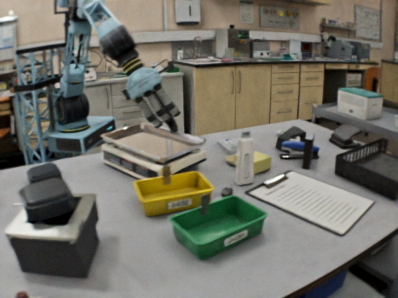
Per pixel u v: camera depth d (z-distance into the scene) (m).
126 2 3.368
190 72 3.422
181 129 3.543
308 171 1.032
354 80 4.581
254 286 0.560
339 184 0.932
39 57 3.143
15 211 0.807
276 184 0.939
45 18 3.034
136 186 0.847
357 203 0.808
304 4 4.409
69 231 0.555
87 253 0.606
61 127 1.467
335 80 4.631
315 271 0.583
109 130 1.659
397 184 0.784
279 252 0.652
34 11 2.953
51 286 0.548
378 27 5.322
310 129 1.467
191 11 3.615
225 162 1.122
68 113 1.418
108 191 0.933
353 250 0.629
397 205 0.782
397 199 0.813
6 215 0.784
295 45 4.283
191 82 3.441
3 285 0.531
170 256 0.655
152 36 3.570
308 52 4.287
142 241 0.705
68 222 0.584
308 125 1.529
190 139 1.065
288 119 4.090
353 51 4.700
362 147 1.064
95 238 0.672
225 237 0.647
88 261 0.606
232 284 0.570
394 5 5.419
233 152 1.179
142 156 1.010
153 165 0.927
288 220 0.767
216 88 3.503
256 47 3.901
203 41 3.918
